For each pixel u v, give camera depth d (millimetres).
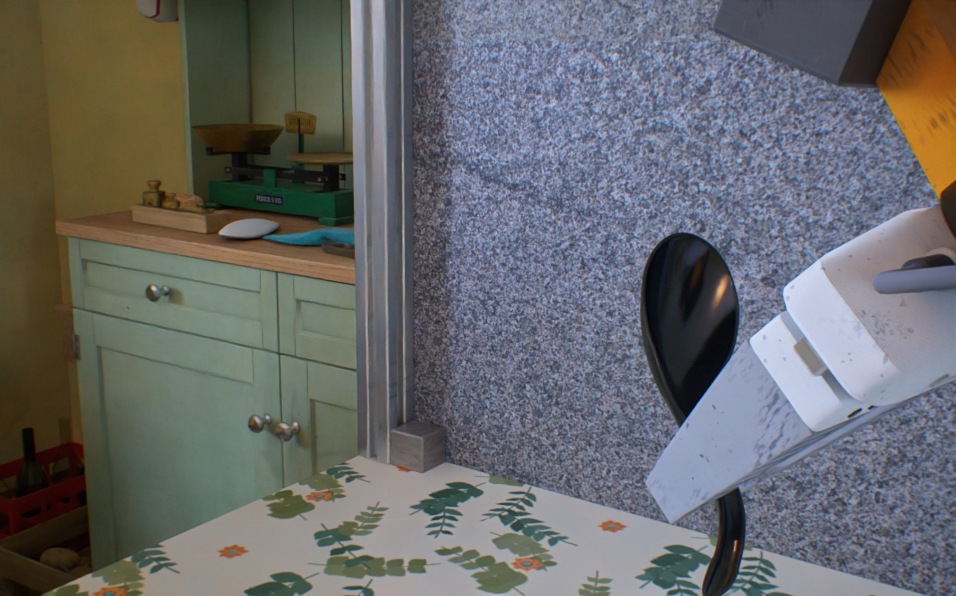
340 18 2035
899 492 818
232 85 2155
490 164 977
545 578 840
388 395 1045
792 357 291
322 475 1033
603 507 969
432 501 978
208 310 1751
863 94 782
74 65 2509
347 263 1569
